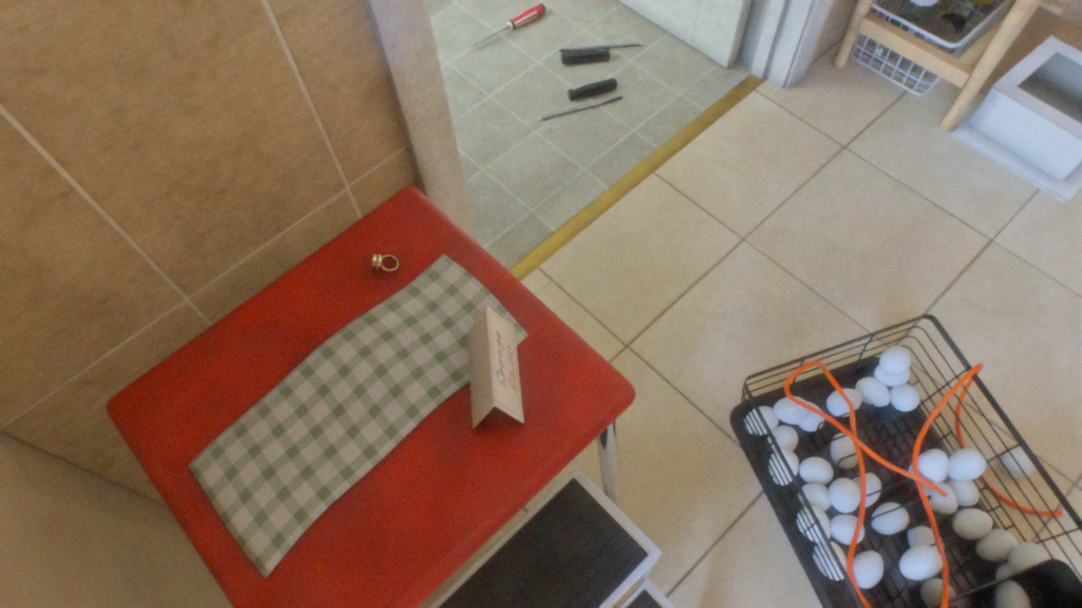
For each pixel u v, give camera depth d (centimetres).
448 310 64.4
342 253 68.4
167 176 61.7
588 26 170.1
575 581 73.5
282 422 59.8
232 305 77.9
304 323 64.8
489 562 74.9
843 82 157.0
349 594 53.1
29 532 57.5
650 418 121.1
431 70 74.4
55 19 47.8
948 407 119.5
